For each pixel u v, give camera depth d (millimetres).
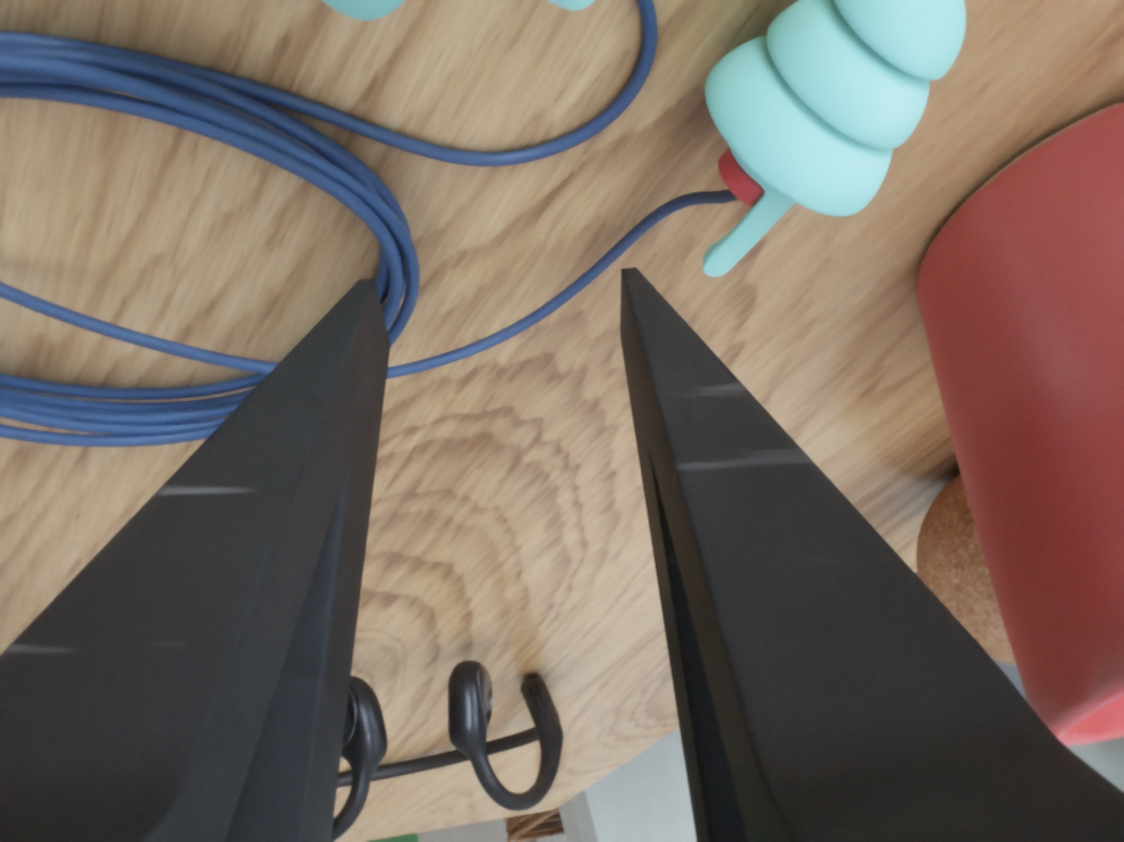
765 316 238
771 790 67
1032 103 200
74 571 252
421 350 215
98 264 172
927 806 64
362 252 186
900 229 223
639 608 378
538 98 167
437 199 180
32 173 154
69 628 80
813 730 71
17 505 223
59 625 80
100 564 84
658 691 476
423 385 225
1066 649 184
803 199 156
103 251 170
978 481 211
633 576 350
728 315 234
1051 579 187
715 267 176
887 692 73
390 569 297
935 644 76
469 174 177
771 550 83
